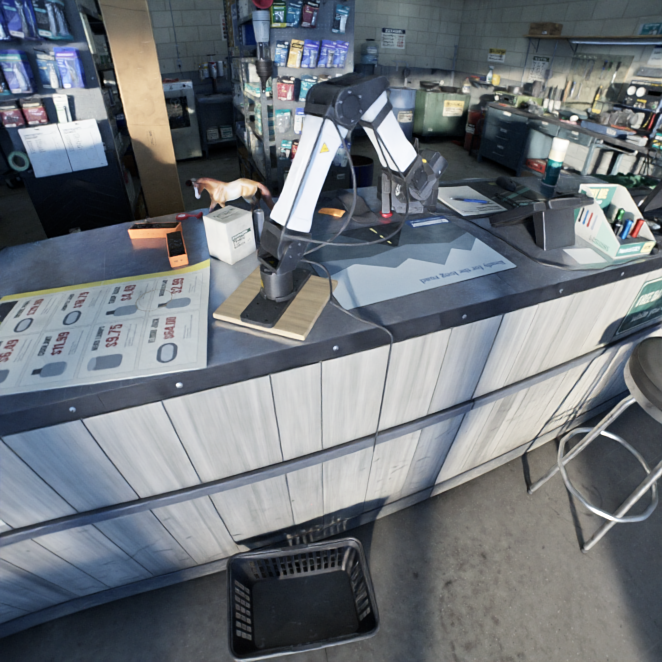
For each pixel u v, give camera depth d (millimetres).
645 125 3524
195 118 4802
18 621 956
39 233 3358
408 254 919
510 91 4638
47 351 625
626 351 1349
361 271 852
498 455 1447
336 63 2393
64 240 999
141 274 844
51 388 564
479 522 1337
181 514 876
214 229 843
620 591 1102
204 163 5034
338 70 2451
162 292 774
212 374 629
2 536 679
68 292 780
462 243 976
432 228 1043
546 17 4239
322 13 2173
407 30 5507
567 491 1413
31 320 694
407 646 1015
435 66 6044
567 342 1058
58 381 574
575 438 1621
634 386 931
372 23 5281
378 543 1287
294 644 1016
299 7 2087
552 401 1316
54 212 2174
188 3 4348
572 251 977
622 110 3633
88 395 560
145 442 672
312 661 984
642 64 3394
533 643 1003
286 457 868
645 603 1072
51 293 778
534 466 1518
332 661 985
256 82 3014
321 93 576
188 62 4803
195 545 1013
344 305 751
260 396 705
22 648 970
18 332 663
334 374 741
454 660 980
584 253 972
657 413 860
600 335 1136
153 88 2125
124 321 695
